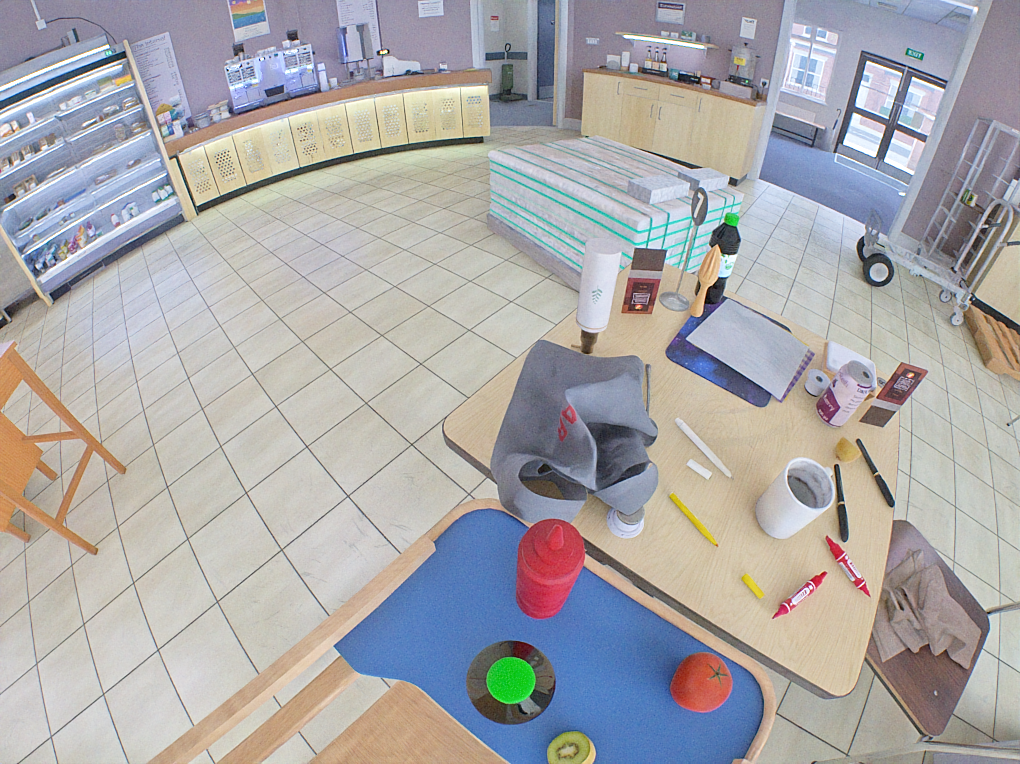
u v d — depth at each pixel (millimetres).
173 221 3280
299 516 1260
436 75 3582
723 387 646
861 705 698
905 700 421
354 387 1679
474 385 1673
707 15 2899
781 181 3805
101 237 2711
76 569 995
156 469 1360
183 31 2730
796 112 5774
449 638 387
